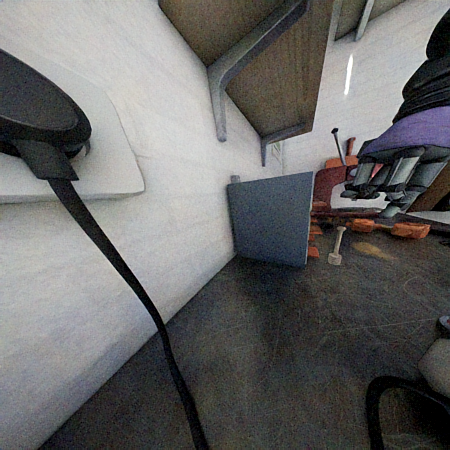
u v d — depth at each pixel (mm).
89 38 93
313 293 181
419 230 307
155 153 138
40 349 81
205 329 145
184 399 92
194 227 195
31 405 80
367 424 78
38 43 75
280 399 91
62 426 88
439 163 148
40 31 76
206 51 176
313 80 239
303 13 141
